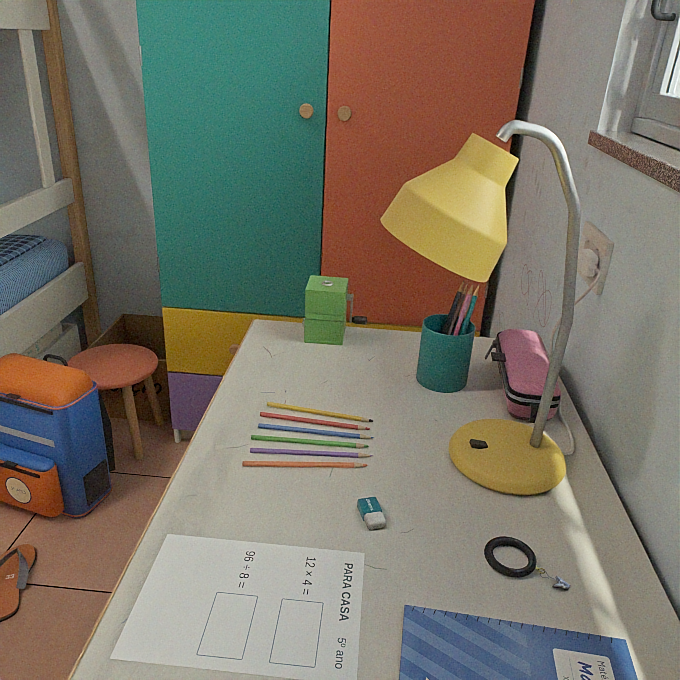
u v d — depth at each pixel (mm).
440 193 599
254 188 1610
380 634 557
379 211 1610
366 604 586
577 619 583
